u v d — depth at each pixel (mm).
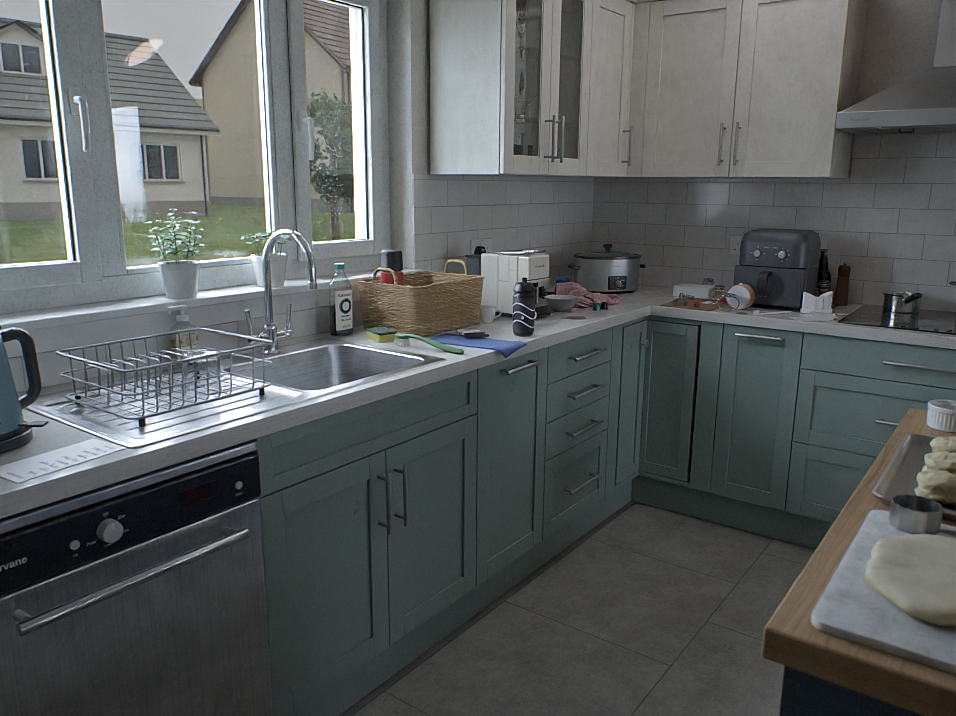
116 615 1404
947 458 1274
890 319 2831
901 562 947
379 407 1930
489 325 2685
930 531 1065
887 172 3097
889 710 823
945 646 808
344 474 1862
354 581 1957
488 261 2845
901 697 785
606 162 3243
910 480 1290
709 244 3583
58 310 1905
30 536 1255
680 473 3231
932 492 1185
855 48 2961
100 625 1382
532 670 2244
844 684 818
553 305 2952
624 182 3782
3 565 1227
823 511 2905
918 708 777
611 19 3124
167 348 2086
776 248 3021
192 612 1539
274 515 1700
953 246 3006
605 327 2849
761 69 3002
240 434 1570
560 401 2690
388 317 2491
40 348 1813
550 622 2491
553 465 2714
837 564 1005
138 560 1425
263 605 1688
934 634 830
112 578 1388
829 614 867
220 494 1549
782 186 3345
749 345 2970
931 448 1449
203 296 2156
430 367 2065
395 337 2333
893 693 790
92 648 1375
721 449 3104
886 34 3023
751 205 3438
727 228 3520
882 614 868
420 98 2771
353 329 2593
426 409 2098
